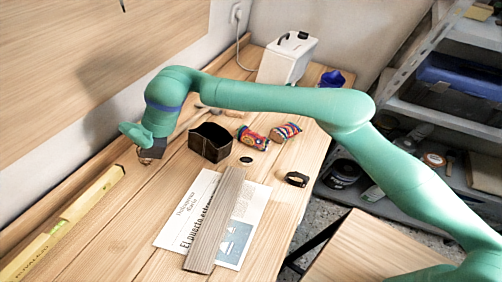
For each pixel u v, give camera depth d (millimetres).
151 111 605
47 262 647
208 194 825
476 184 1369
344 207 1889
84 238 695
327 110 501
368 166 542
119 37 644
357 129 570
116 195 786
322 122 536
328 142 1063
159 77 537
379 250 790
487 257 491
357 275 733
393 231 839
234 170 886
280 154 984
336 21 1281
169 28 802
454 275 503
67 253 666
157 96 535
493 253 496
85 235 700
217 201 802
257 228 781
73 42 541
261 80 1188
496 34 883
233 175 872
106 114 767
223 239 739
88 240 693
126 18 634
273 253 740
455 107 1110
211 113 1076
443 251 1773
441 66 1051
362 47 1336
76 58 566
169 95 533
